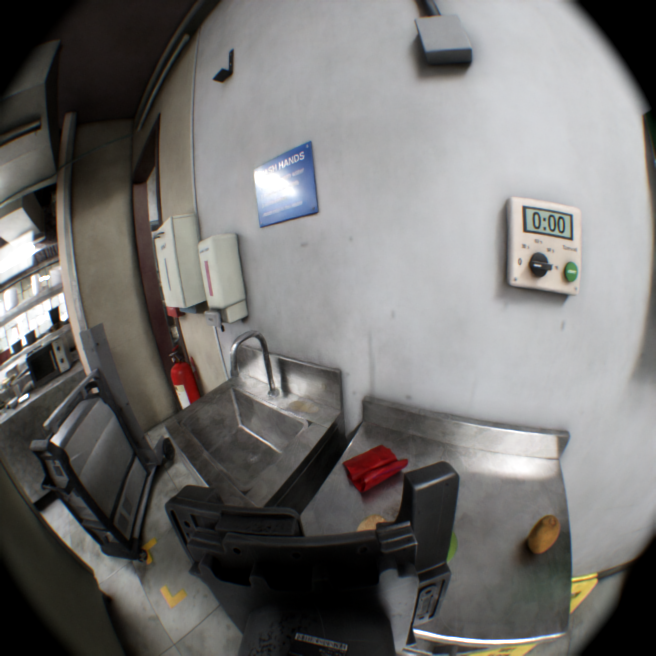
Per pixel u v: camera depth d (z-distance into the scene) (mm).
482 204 284
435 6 133
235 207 619
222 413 718
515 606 88
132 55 475
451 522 64
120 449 906
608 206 111
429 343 419
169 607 464
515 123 189
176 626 382
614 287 141
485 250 306
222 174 612
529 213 215
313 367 602
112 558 550
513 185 237
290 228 528
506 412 347
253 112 470
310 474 489
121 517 664
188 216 732
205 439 651
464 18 128
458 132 260
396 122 313
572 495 233
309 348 613
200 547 50
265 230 576
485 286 323
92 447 655
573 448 240
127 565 568
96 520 512
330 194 441
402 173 346
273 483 404
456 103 238
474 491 301
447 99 243
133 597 407
